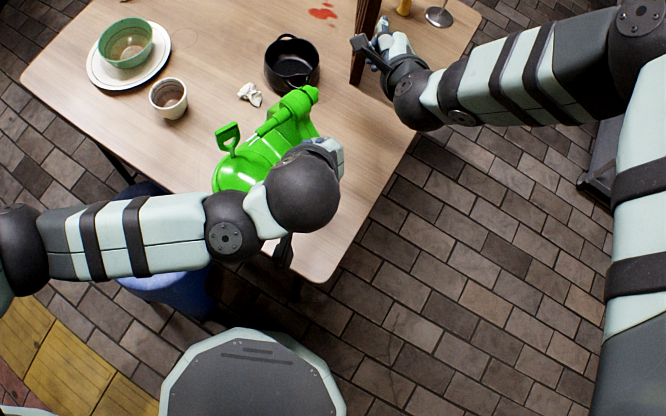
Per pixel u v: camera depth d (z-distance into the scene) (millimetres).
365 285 1431
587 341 1461
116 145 692
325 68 801
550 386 1387
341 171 518
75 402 1156
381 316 1402
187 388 1023
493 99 323
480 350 1406
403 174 1593
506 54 304
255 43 802
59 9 1676
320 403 1058
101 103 716
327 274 667
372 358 1354
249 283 1385
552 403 1363
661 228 136
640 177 152
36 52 1579
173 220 338
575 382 1401
